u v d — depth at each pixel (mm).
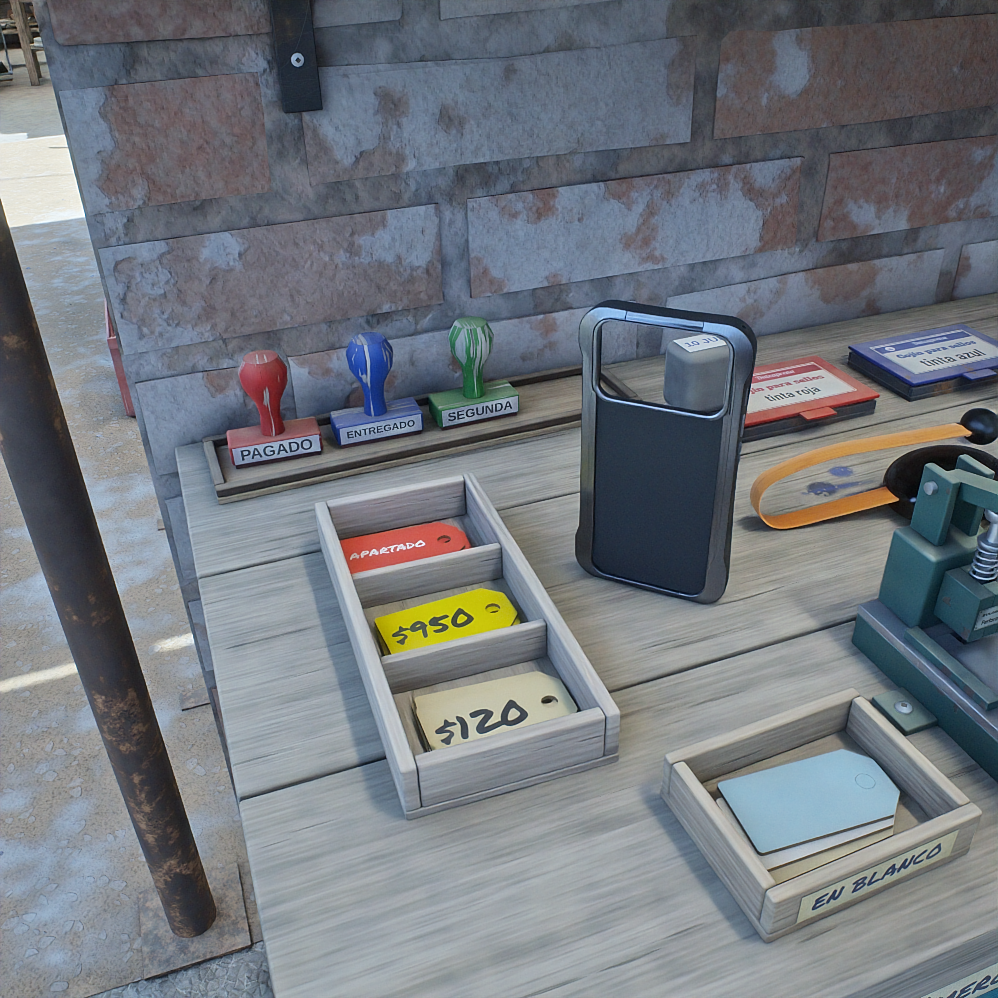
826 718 410
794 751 412
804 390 677
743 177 726
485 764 390
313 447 636
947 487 416
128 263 603
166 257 610
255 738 434
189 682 1602
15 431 809
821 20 688
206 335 644
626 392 694
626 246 721
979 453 566
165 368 648
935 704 426
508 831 387
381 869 374
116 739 1007
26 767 1452
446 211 661
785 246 772
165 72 560
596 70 646
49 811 1379
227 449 653
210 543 567
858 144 752
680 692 451
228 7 551
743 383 432
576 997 328
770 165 730
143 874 1285
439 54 609
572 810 395
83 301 3163
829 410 652
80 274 3398
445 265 682
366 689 453
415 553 534
